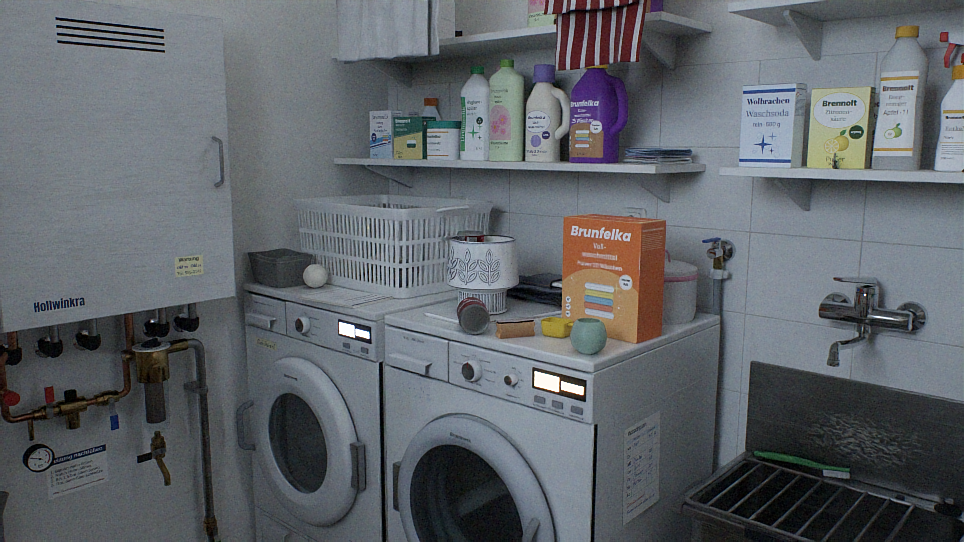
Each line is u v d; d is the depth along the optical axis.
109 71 1.732
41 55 1.625
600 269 1.617
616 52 1.488
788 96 1.543
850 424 1.705
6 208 1.608
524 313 1.853
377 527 1.948
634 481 1.602
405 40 1.848
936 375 1.590
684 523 1.813
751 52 1.770
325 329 1.992
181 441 2.196
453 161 2.106
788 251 1.767
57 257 1.693
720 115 1.838
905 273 1.607
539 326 1.721
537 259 2.267
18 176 1.618
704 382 1.808
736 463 1.781
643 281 1.564
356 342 1.910
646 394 1.602
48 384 1.911
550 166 1.887
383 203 2.664
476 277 1.786
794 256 1.759
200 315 2.198
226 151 1.968
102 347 2.001
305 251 2.292
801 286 1.756
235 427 2.324
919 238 1.581
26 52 1.603
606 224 1.594
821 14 1.567
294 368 2.042
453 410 1.708
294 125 2.361
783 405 1.803
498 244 1.788
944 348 1.574
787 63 1.718
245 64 2.216
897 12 1.538
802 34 1.576
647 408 1.610
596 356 1.478
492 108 2.068
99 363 1.999
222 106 1.946
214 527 2.190
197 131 1.904
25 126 1.617
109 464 2.048
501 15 2.250
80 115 1.696
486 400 1.635
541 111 1.975
